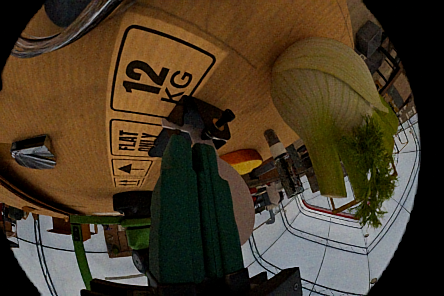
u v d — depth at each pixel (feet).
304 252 13.326
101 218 0.901
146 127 0.423
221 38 0.221
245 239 0.268
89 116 0.289
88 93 0.229
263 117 0.550
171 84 0.306
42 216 4.212
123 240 7.634
